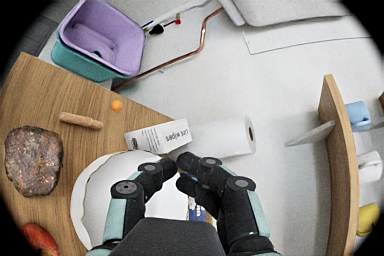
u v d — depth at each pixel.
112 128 0.382
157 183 0.164
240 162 0.574
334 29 0.475
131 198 0.125
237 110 0.623
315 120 0.481
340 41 0.459
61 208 0.232
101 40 0.815
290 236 0.425
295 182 0.471
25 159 0.173
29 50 0.748
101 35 0.802
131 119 0.438
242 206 0.109
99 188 0.306
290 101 0.536
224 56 0.706
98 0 0.568
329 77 0.290
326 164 0.435
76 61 0.595
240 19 0.589
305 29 0.545
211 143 0.468
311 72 0.513
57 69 0.267
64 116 0.265
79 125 0.308
